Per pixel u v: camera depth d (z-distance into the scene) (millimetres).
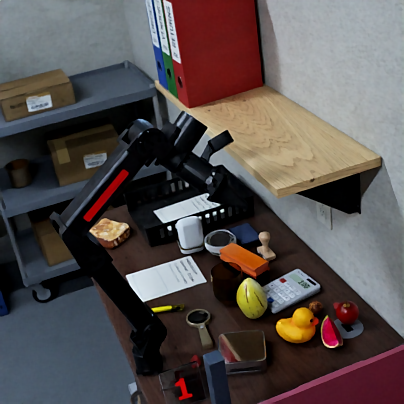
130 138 1320
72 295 3156
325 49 1487
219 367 1163
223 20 1711
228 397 1201
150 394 1488
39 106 2829
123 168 1307
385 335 1544
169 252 1970
